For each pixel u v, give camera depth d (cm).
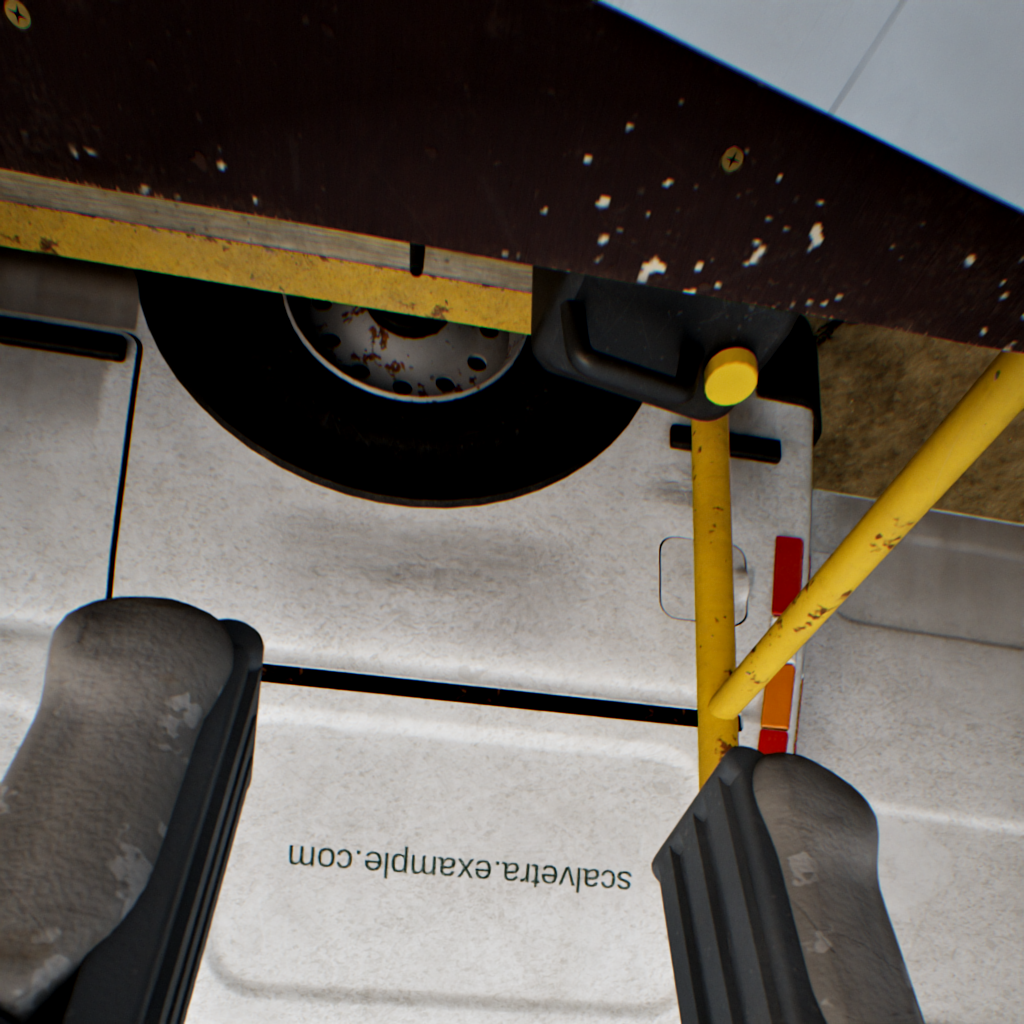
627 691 139.1
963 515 170.5
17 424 128.9
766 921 6.3
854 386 201.6
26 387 130.2
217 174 28.3
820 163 27.5
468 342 152.8
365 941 133.4
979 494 233.3
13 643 124.4
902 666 162.2
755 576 144.3
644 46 24.7
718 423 113.8
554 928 137.4
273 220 108.2
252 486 133.3
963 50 23.4
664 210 29.0
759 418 151.4
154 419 132.8
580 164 27.7
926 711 160.6
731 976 6.6
